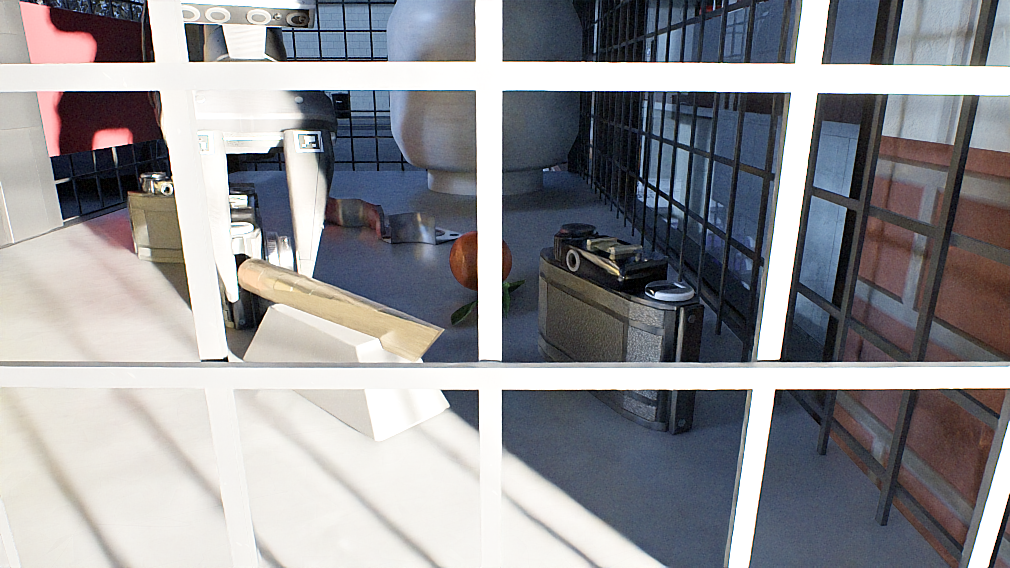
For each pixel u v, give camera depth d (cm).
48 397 34.5
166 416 32.6
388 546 23.5
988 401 26.0
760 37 105.2
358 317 32.2
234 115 42.1
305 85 9.5
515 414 33.0
